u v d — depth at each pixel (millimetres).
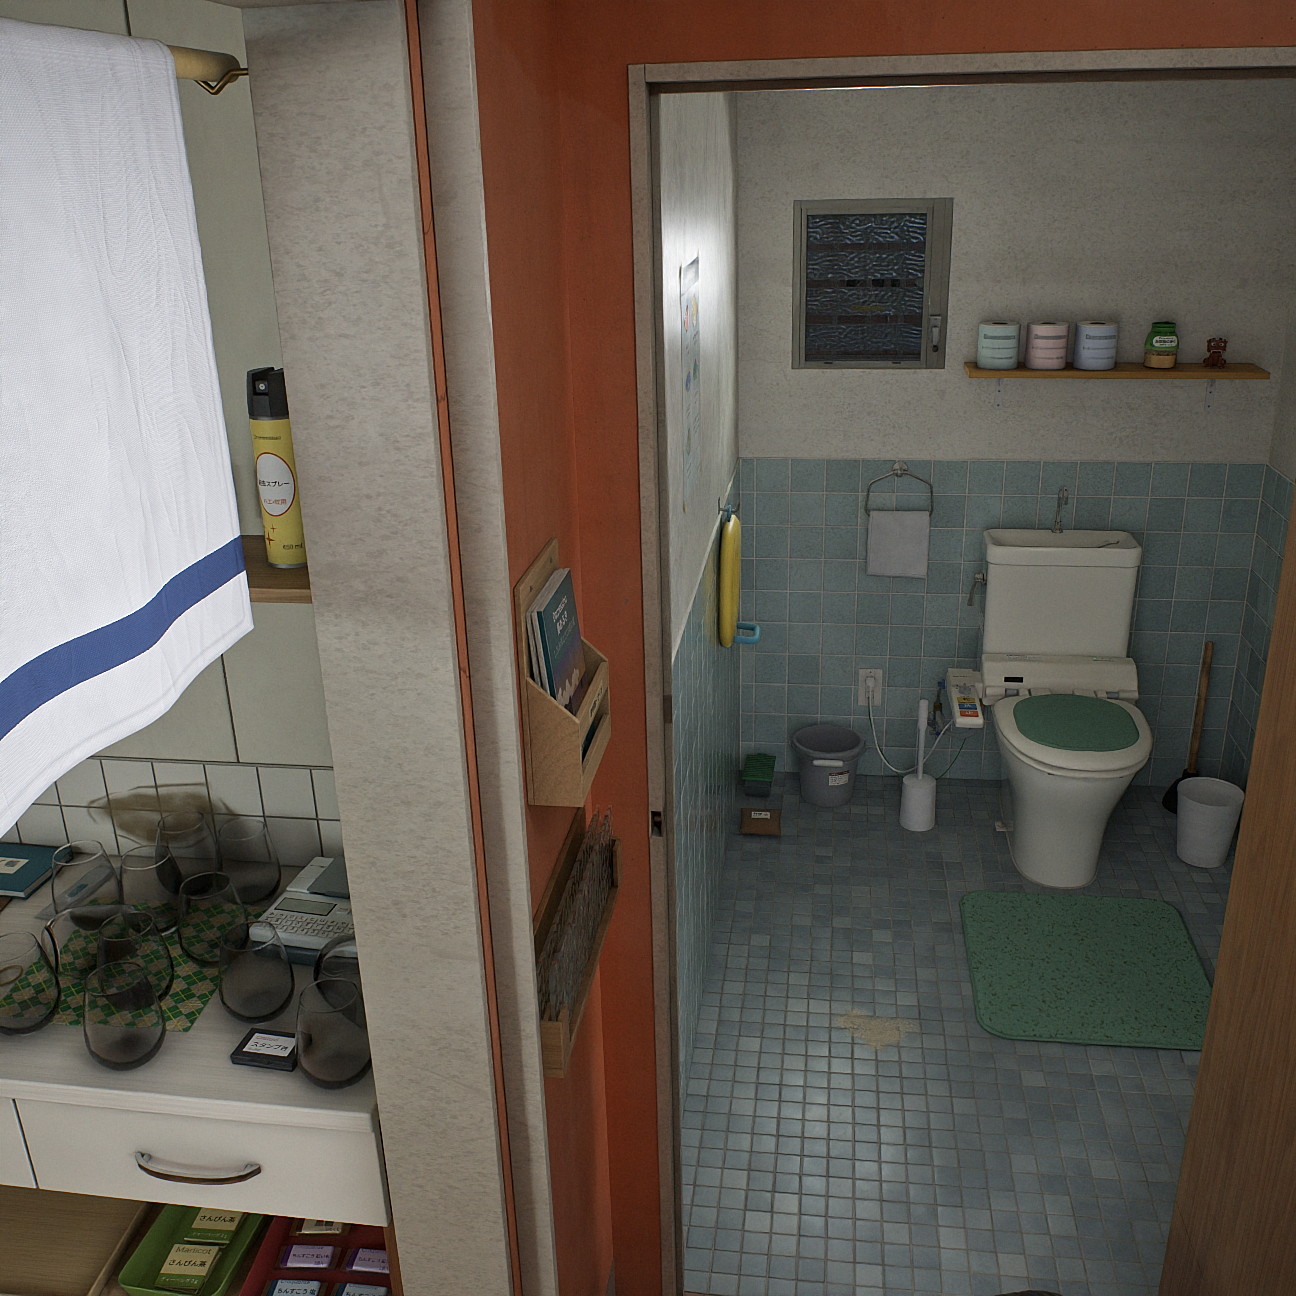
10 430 737
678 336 2208
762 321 3517
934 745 3693
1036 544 3551
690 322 2370
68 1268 1742
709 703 2896
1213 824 3331
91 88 794
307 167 971
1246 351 3363
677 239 2158
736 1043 2784
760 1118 2563
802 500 3675
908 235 3393
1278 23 1322
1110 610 3460
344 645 1115
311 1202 1464
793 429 3612
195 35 1483
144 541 864
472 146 985
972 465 3569
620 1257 2084
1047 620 3495
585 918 1496
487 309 1032
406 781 1156
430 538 1067
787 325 3511
